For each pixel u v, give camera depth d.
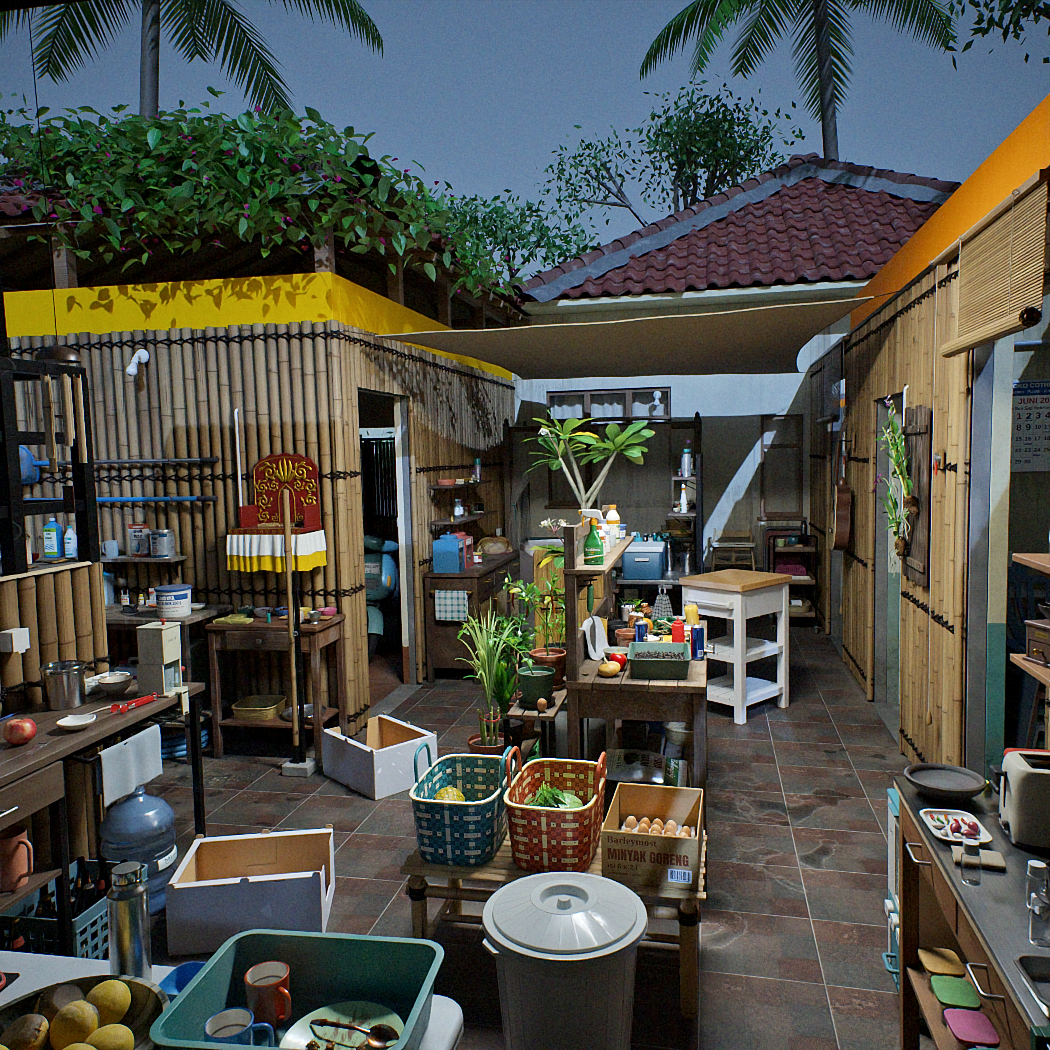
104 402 5.537
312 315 5.199
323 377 5.193
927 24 15.966
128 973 1.666
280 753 5.178
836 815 4.141
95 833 3.653
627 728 4.147
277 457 5.270
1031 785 2.039
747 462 9.389
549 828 2.761
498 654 3.697
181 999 1.475
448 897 2.849
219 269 8.900
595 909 2.367
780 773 4.678
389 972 1.624
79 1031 1.470
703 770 3.347
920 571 4.245
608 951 2.240
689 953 2.683
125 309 5.458
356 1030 1.527
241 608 5.327
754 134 16.166
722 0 15.559
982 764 3.808
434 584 6.605
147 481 5.499
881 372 5.429
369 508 10.339
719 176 17.949
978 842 1.900
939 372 4.052
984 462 3.698
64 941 2.837
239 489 5.341
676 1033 2.636
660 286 8.912
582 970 2.238
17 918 2.693
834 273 8.596
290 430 5.276
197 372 5.361
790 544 8.396
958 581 3.766
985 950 1.705
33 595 3.313
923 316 4.382
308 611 5.228
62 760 2.811
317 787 4.631
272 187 4.812
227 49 13.809
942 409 4.041
